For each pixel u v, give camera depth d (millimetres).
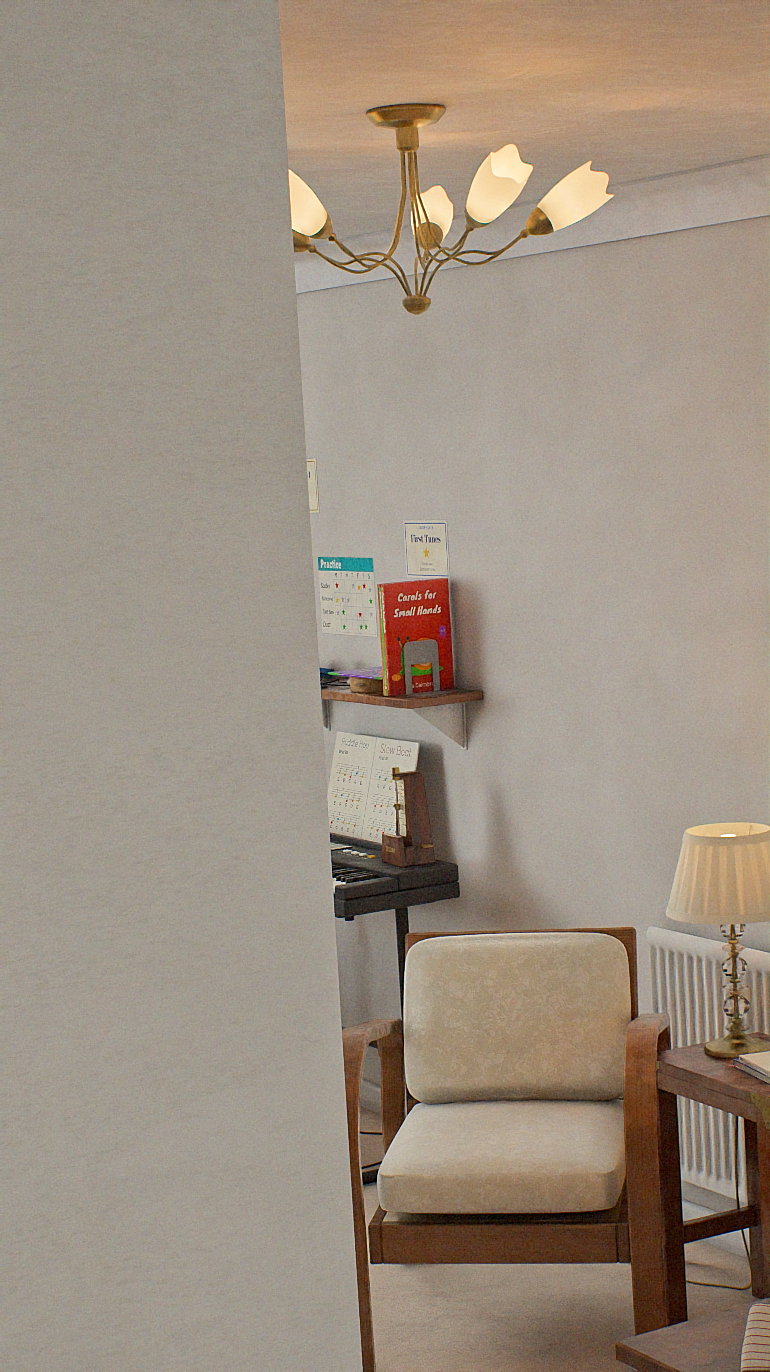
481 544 6137
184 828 1535
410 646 6205
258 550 1551
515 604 6034
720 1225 5159
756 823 5080
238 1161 1567
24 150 1458
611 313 5584
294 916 1578
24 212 1460
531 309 5851
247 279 1537
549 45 3357
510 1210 4856
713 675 5400
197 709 1535
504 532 6044
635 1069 4822
